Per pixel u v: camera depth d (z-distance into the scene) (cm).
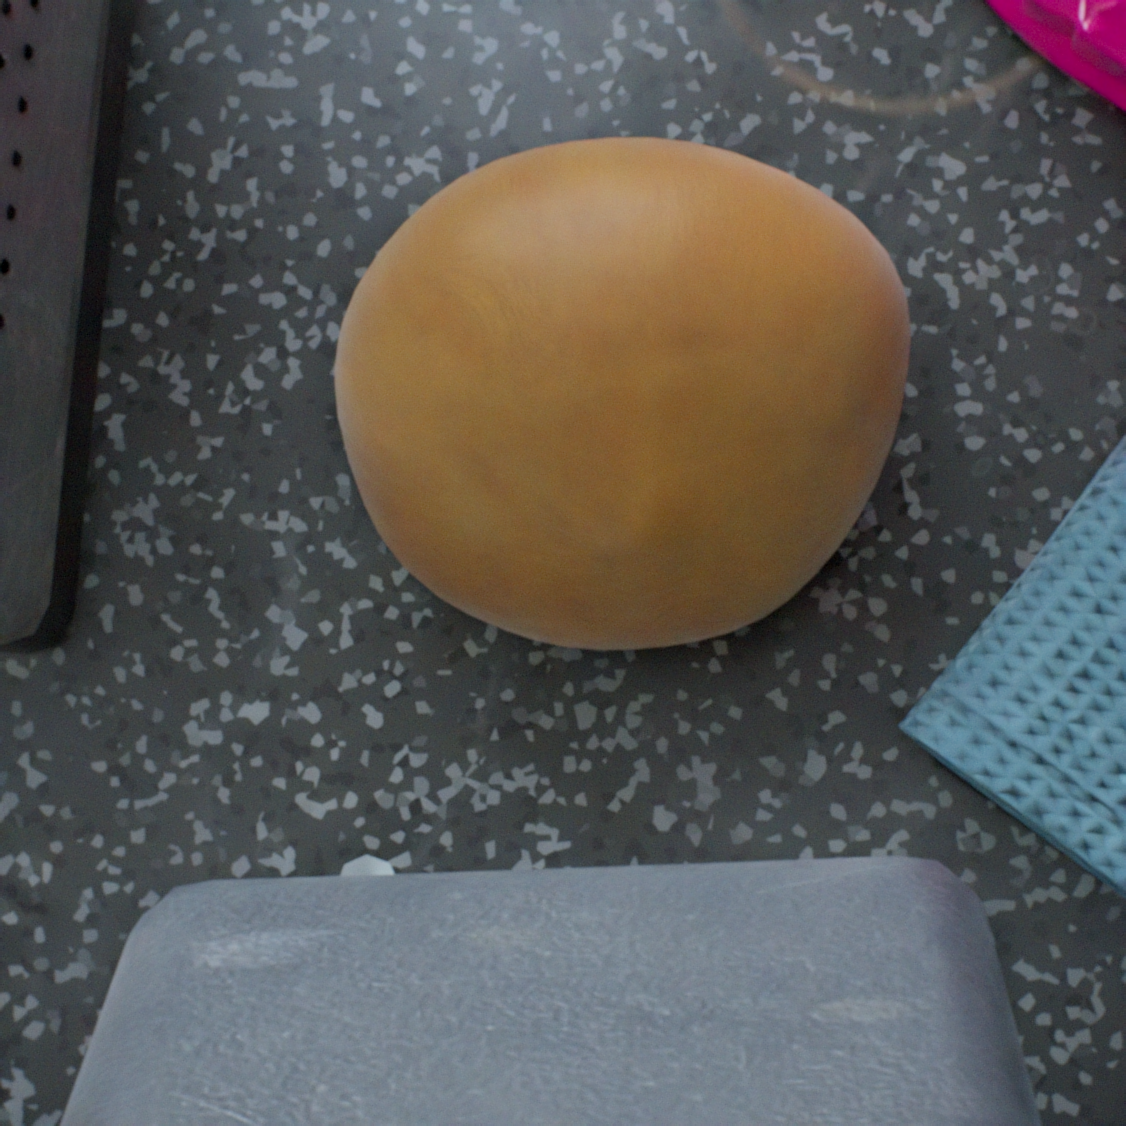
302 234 39.6
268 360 39.4
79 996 38.7
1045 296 37.8
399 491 34.4
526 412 32.9
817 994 9.5
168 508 39.4
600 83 39.2
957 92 38.4
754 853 37.5
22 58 37.0
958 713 35.6
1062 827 35.2
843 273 33.0
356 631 38.7
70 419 38.9
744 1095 8.9
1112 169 37.9
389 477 34.4
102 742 39.1
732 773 37.7
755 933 10.0
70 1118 9.1
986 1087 8.9
